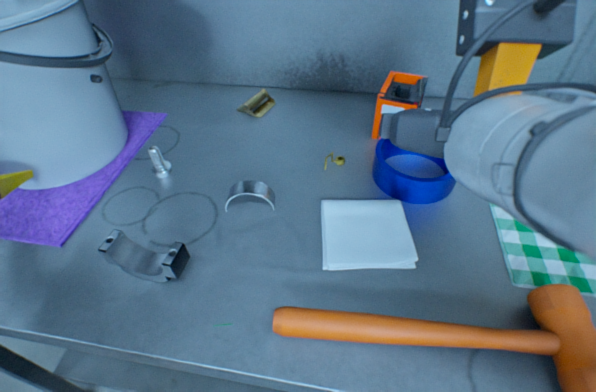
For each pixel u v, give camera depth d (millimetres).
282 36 662
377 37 632
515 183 160
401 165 551
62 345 391
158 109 698
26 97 426
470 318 370
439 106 671
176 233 467
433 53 634
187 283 412
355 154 574
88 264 436
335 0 599
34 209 503
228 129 639
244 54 703
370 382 329
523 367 334
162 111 692
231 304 391
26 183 516
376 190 513
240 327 372
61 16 422
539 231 158
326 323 340
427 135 285
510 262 417
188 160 578
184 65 747
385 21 609
